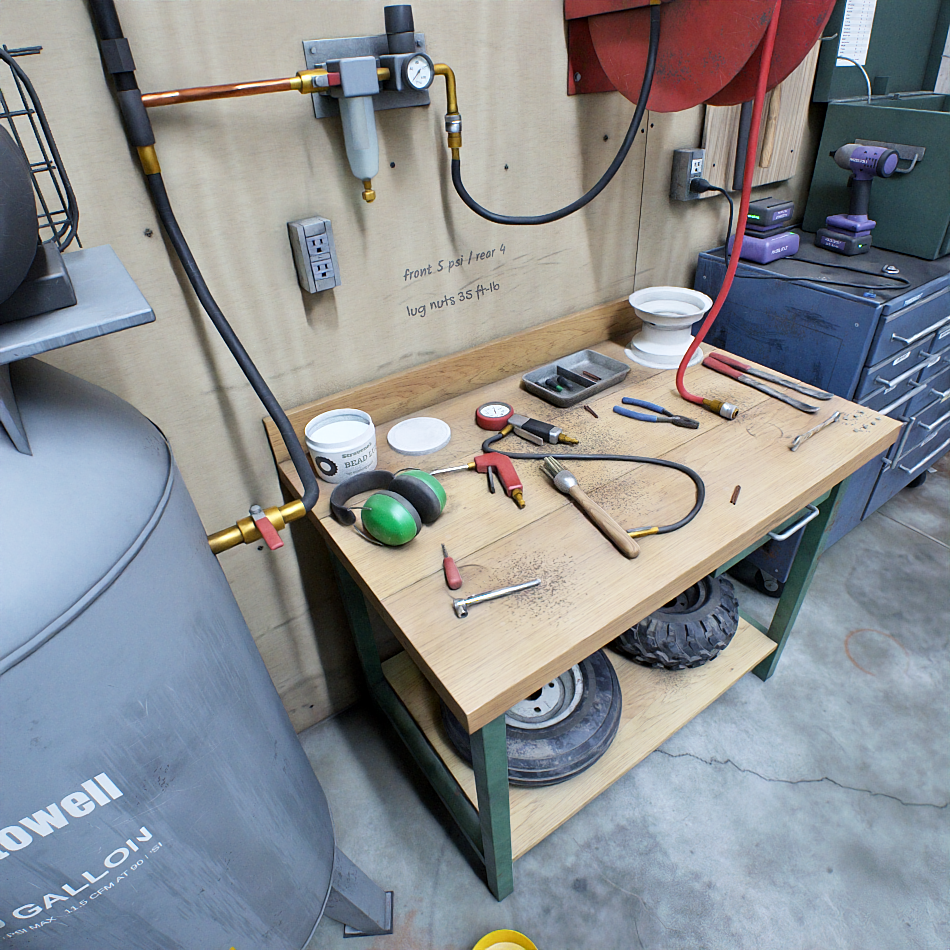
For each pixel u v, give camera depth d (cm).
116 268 56.0
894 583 181.9
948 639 163.8
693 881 120.5
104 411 56.7
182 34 73.6
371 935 115.6
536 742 118.9
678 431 111.8
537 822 117.4
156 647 53.9
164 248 84.5
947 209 132.4
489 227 114.1
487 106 102.1
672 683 141.2
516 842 114.5
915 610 172.9
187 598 58.7
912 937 108.6
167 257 85.3
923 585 180.4
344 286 103.2
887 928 110.3
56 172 73.0
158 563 54.0
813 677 157.6
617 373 125.3
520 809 119.7
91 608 46.6
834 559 191.8
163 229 83.3
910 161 134.8
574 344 139.9
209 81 77.9
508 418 114.4
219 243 88.5
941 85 184.1
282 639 133.5
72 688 46.2
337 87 81.8
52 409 50.9
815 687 155.1
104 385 88.4
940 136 127.8
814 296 128.5
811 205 158.3
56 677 44.7
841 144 145.9
